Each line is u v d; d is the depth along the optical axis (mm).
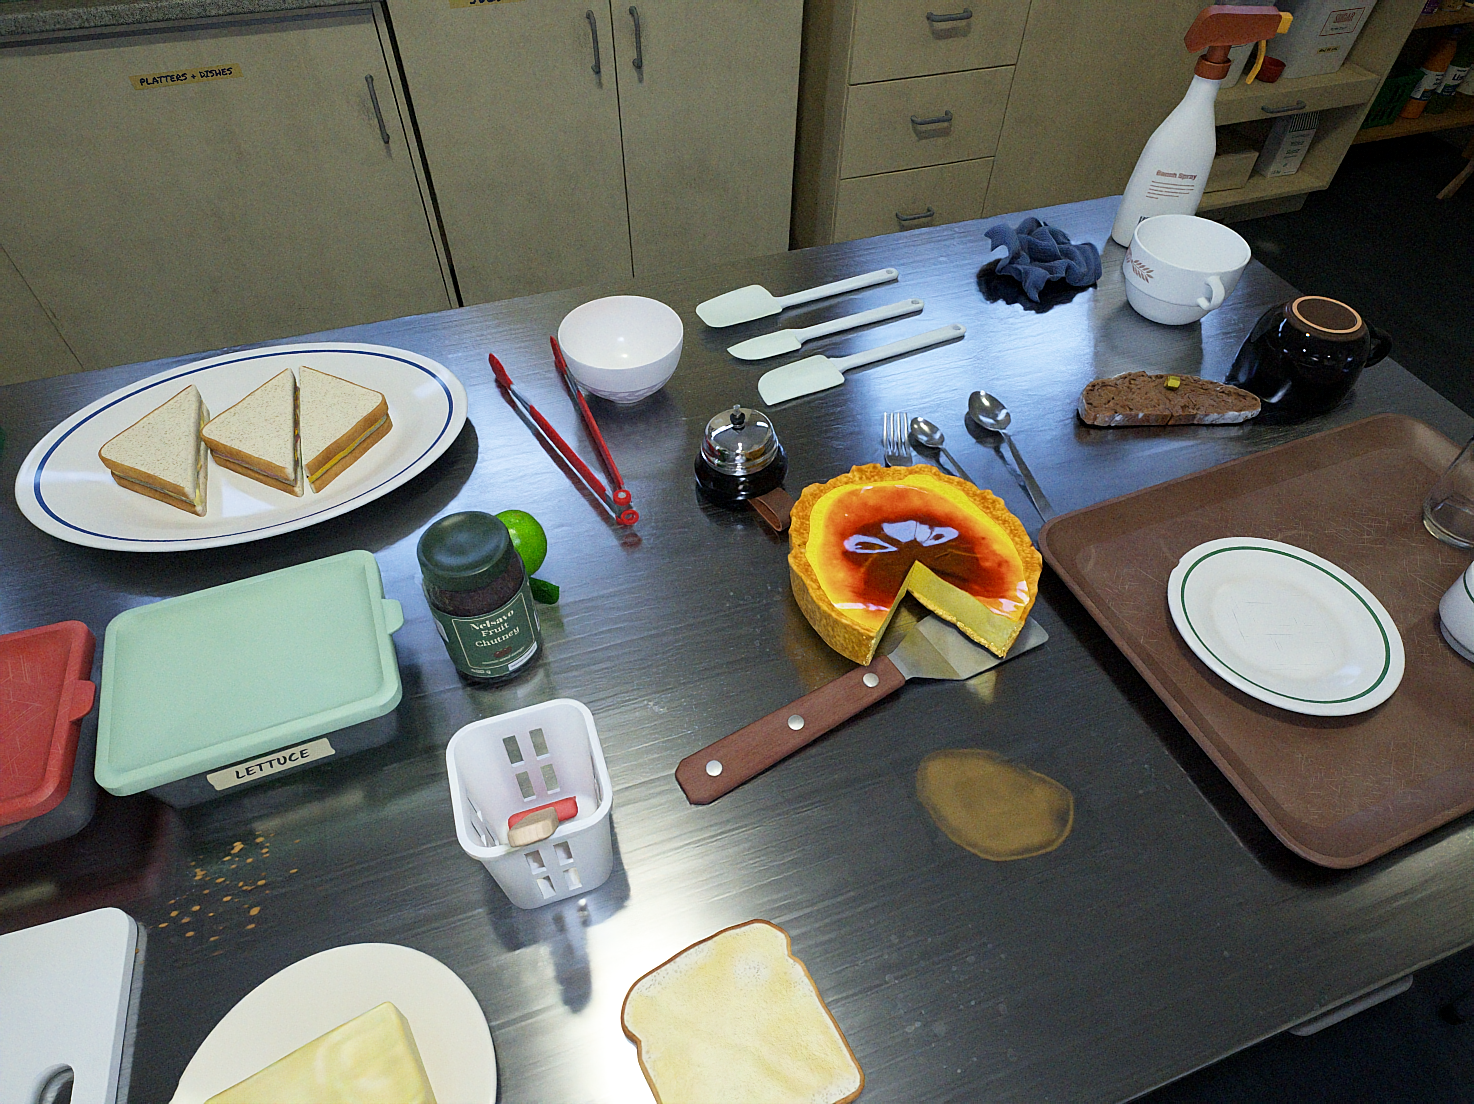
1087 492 810
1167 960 541
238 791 603
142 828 585
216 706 577
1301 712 635
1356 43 2701
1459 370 2440
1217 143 2835
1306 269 2775
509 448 836
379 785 608
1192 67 2379
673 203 2231
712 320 954
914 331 973
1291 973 537
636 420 866
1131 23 2224
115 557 739
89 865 568
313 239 2041
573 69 1928
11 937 527
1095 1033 514
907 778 618
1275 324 878
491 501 789
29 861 569
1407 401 907
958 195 2424
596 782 532
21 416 854
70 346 2032
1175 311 958
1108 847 588
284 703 579
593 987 525
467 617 598
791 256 1072
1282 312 880
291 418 799
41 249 1871
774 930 538
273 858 573
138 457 760
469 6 1778
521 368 917
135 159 1811
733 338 958
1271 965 540
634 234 2257
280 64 1777
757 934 535
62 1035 493
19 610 701
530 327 965
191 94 1763
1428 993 1374
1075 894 567
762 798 606
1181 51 2332
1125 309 1009
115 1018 499
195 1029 507
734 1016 504
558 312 985
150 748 556
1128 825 598
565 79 1937
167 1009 513
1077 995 527
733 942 532
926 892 566
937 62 2126
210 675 592
